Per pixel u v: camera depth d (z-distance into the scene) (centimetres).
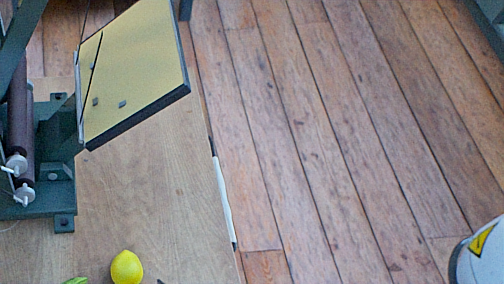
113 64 76.5
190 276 80.2
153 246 83.0
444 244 175.5
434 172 190.4
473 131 199.4
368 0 238.7
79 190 88.9
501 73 213.7
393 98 208.9
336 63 219.6
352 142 198.3
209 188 88.6
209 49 226.0
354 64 219.0
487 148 195.2
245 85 214.8
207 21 235.1
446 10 233.4
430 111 205.0
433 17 231.6
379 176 190.1
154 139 94.4
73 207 84.4
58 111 86.9
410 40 225.0
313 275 170.6
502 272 29.6
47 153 85.9
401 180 189.0
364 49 223.2
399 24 230.2
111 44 78.6
